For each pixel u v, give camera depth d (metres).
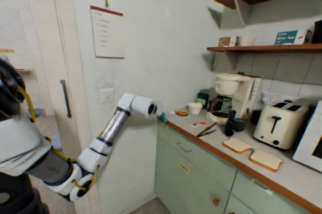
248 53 1.039
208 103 1.156
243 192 0.628
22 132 0.241
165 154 1.086
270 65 0.941
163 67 0.976
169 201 1.156
